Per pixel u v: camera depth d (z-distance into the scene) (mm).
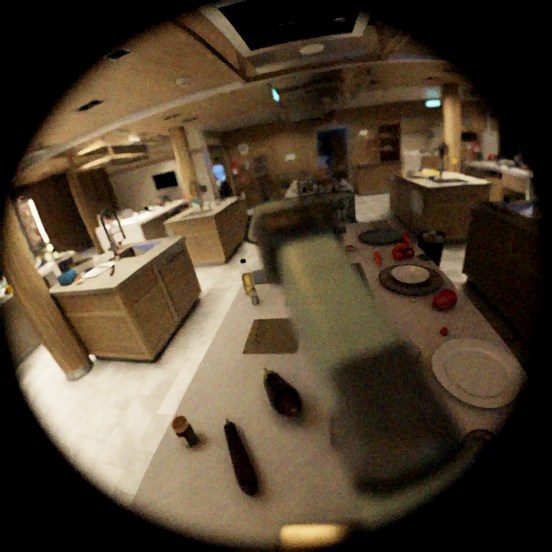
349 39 1777
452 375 672
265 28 996
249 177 8040
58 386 2133
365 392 166
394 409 157
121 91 1986
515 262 1706
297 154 7498
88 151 4344
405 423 150
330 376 184
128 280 1991
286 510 463
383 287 1177
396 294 1107
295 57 2102
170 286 2584
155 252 2482
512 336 1769
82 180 6092
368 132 6882
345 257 256
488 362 675
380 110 6564
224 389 797
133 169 6788
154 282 2368
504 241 1841
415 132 11024
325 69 2377
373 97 5315
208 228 3973
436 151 4109
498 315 2023
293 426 645
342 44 1885
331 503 462
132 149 4984
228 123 6011
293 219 283
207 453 608
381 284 1204
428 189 3174
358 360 183
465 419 553
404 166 9596
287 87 3172
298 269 246
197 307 3114
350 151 7221
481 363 680
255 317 1135
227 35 883
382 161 6914
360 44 1900
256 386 789
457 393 607
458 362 707
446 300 915
